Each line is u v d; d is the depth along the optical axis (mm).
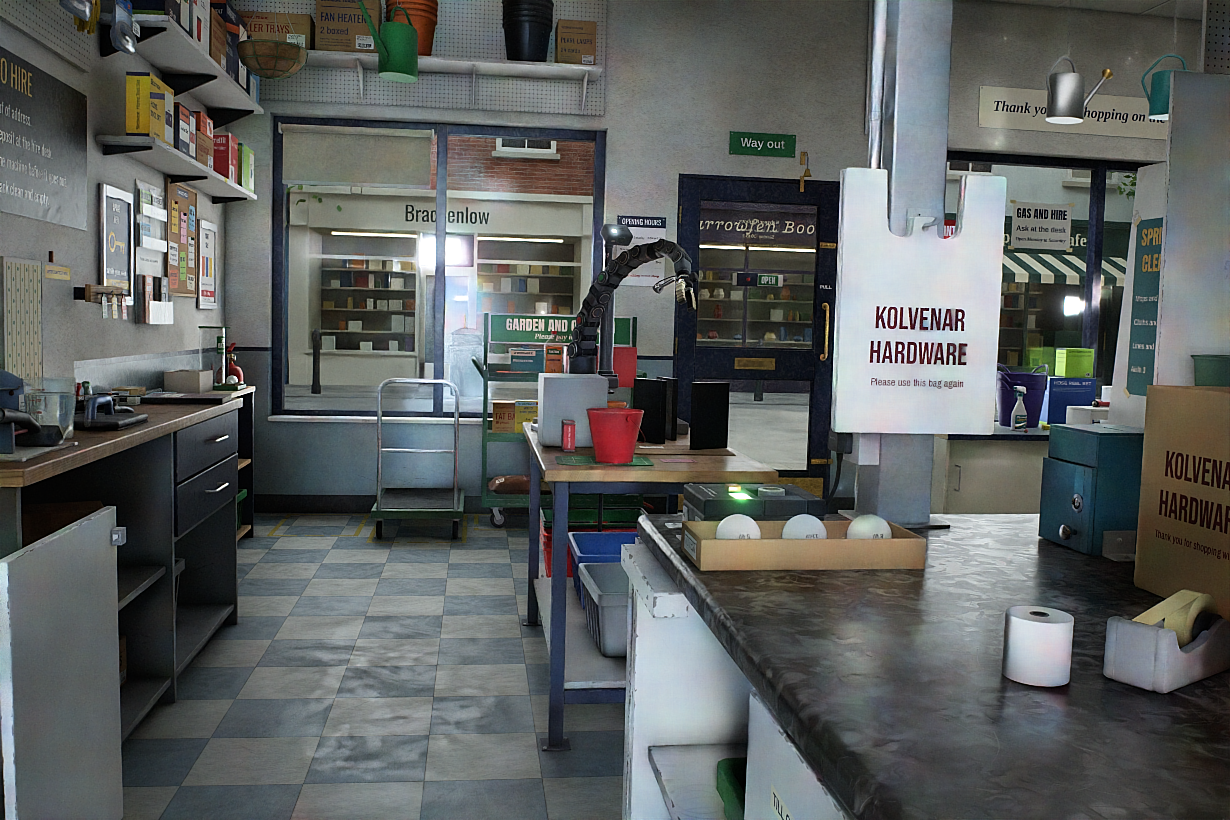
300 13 5885
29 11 3217
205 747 2749
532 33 5799
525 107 6094
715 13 6215
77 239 3726
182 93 4715
